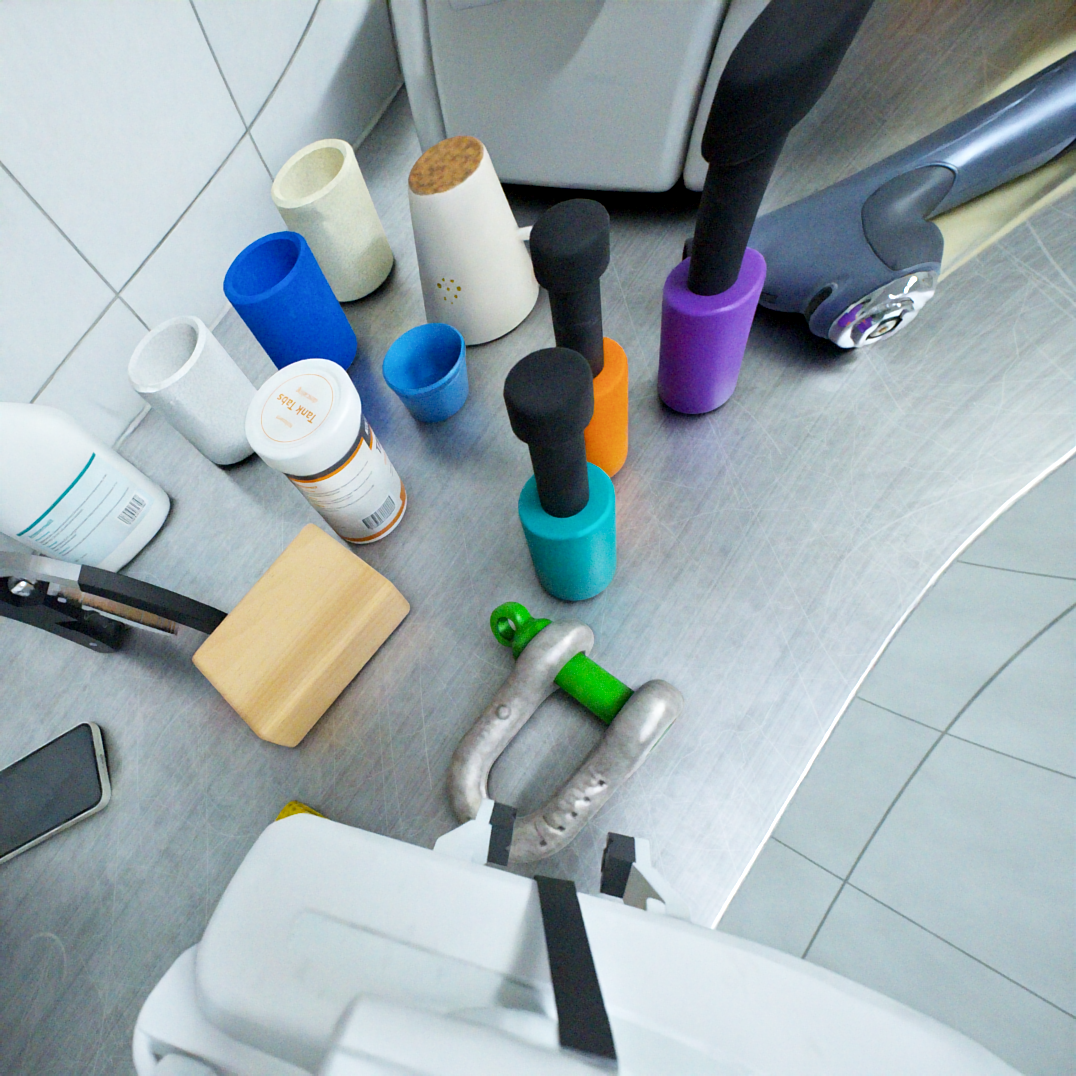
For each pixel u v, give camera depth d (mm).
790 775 297
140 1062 147
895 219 350
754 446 363
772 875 1007
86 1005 392
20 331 483
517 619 339
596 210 245
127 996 384
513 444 426
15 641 546
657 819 312
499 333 461
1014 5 408
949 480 321
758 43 241
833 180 409
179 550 510
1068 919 924
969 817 965
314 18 556
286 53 547
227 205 561
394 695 391
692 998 153
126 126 479
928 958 932
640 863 210
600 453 359
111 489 472
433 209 388
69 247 482
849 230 354
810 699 305
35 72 440
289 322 449
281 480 496
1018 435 321
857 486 334
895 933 945
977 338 344
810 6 237
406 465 455
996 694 1006
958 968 925
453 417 454
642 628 349
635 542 369
